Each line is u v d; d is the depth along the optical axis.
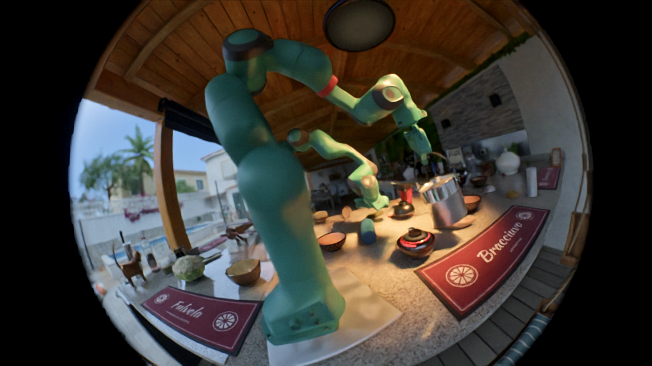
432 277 0.280
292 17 0.693
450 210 0.360
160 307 0.161
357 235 0.737
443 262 0.314
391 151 4.086
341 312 0.252
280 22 0.704
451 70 1.350
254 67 0.252
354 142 5.859
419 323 0.170
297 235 0.233
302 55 0.280
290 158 0.188
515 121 0.677
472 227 0.400
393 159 4.065
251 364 0.108
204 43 0.535
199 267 0.461
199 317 0.205
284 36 0.867
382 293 0.299
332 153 0.757
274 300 0.232
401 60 1.381
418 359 0.091
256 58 0.233
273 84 1.465
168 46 0.326
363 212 1.148
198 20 0.324
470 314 0.122
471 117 1.300
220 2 0.298
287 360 0.130
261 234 0.229
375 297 0.283
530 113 0.460
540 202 0.205
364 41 0.755
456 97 1.417
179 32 0.301
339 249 0.629
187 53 0.507
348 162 10.251
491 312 0.095
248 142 0.251
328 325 0.218
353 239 0.701
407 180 2.220
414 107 0.390
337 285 0.368
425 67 1.435
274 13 0.596
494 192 0.557
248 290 0.391
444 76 1.534
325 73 0.331
